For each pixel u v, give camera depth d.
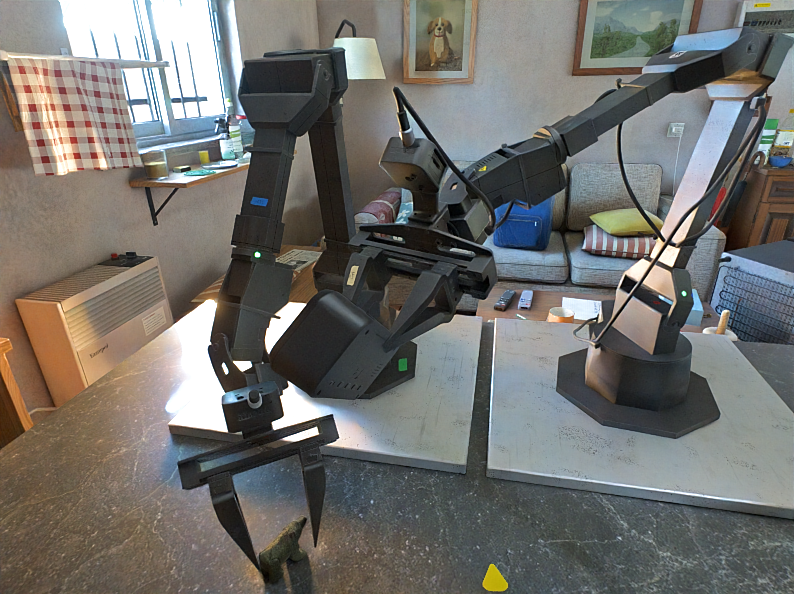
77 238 1.451
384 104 3.120
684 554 0.464
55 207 1.373
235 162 1.914
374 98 3.119
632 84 0.512
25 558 0.472
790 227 2.592
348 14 2.954
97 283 1.365
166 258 1.837
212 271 2.132
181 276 1.930
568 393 0.663
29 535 0.496
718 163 0.549
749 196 2.688
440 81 2.970
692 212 0.574
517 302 1.896
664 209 2.666
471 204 0.468
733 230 2.848
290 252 2.465
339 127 0.594
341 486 0.550
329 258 0.683
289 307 0.960
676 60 0.497
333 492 0.542
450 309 0.433
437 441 0.592
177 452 0.606
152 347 0.854
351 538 0.486
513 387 0.694
